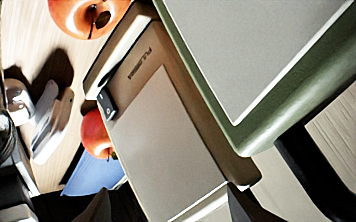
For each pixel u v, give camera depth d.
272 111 0.089
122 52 0.253
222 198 0.200
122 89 0.256
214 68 0.100
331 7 0.073
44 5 0.179
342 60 0.076
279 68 0.084
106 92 0.258
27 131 0.264
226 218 0.420
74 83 0.267
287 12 0.081
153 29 0.241
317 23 0.076
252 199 0.203
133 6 0.239
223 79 0.098
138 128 0.241
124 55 0.258
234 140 0.100
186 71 0.232
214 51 0.100
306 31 0.078
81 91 0.284
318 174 0.093
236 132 0.099
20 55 0.192
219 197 0.201
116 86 0.261
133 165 0.243
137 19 0.236
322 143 0.336
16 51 0.186
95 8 0.165
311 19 0.077
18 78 0.206
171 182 0.220
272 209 0.375
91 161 0.359
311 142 0.098
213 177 0.202
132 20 0.238
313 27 0.077
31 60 0.205
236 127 0.099
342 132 0.323
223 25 0.096
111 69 0.261
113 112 0.254
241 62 0.093
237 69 0.094
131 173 0.244
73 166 0.398
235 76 0.095
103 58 0.256
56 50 0.220
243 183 0.195
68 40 0.222
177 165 0.218
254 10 0.088
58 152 0.340
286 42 0.082
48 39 0.204
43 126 0.218
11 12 0.159
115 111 0.255
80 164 0.367
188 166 0.213
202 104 0.220
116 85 0.261
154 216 0.229
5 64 0.184
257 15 0.087
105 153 0.312
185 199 0.213
